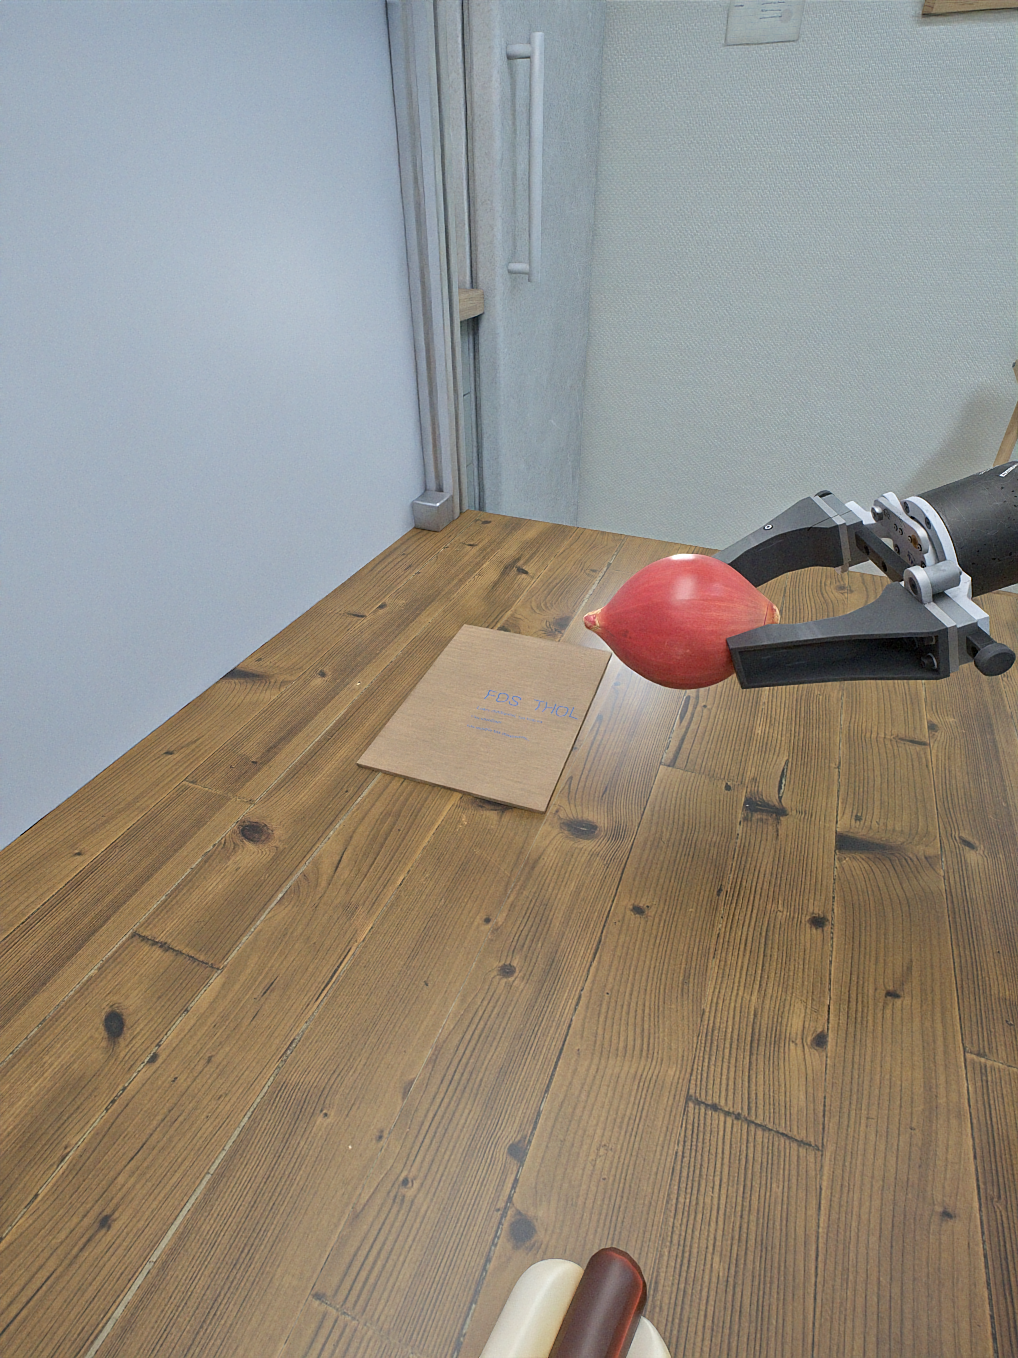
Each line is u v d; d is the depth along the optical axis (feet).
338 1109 1.074
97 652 1.600
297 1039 1.162
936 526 1.018
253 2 1.594
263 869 1.447
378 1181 0.997
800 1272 0.912
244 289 1.758
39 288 1.306
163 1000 1.218
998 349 5.093
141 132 1.420
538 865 1.451
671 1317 0.877
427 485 2.855
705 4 4.666
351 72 1.934
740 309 5.573
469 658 2.052
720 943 1.301
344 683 1.975
